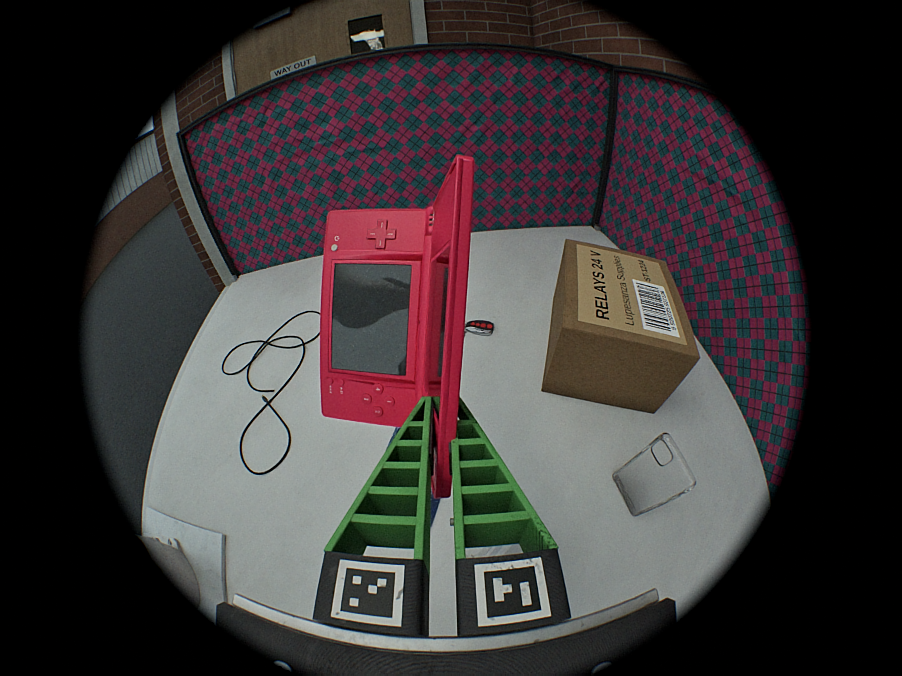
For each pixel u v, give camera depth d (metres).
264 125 0.543
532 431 0.437
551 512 0.347
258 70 0.842
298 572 0.295
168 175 1.073
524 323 0.600
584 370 0.412
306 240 0.828
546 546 0.064
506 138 0.678
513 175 0.762
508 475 0.089
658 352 0.335
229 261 0.800
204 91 0.784
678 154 0.438
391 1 0.704
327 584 0.054
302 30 0.733
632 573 0.258
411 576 0.058
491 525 0.074
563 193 0.812
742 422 0.366
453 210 0.096
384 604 0.050
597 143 0.685
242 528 0.332
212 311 0.742
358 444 0.442
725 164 0.310
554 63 0.506
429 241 0.159
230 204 0.680
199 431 0.455
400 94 0.563
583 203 0.840
